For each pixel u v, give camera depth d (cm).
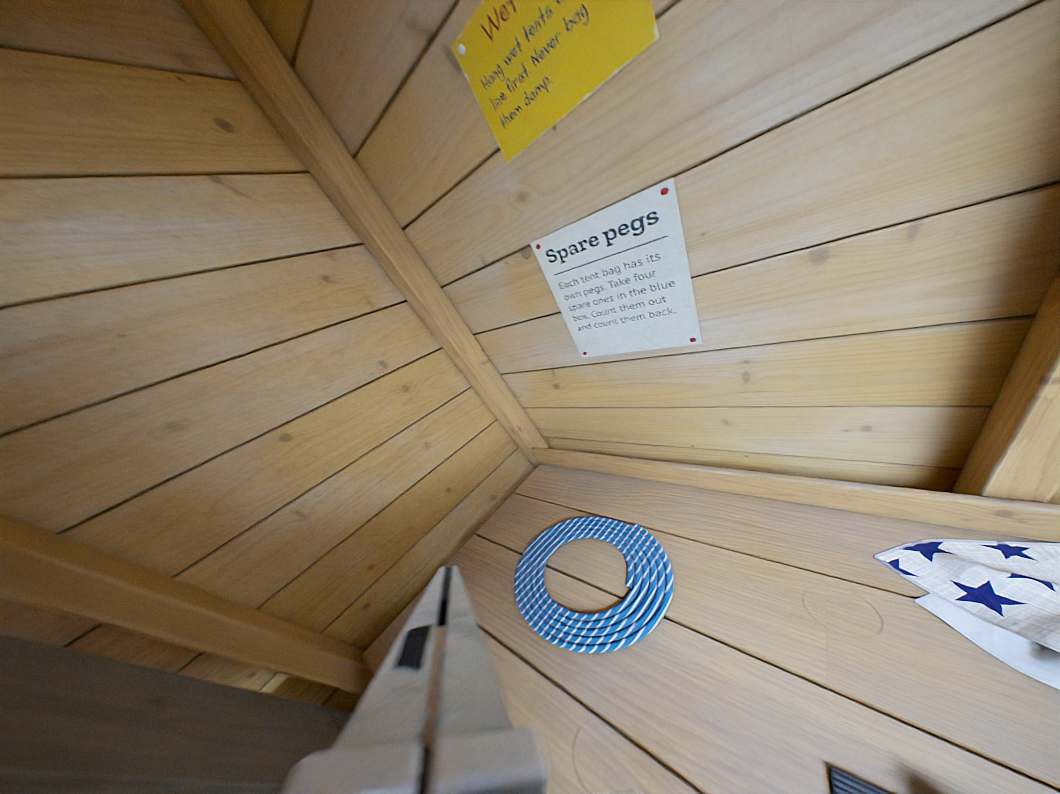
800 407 46.9
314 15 39.9
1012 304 29.2
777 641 35.5
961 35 21.5
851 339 37.3
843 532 43.3
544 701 38.0
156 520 40.7
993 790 23.6
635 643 40.1
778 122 28.1
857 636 33.6
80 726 25.6
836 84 25.2
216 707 35.6
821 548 42.4
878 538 41.1
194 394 42.9
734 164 31.4
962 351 33.3
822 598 37.5
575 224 42.9
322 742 40.7
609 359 57.8
